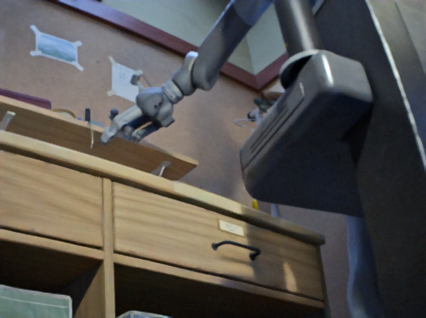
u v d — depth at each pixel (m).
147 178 0.975
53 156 0.880
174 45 1.978
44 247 0.844
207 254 1.023
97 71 1.745
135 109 1.292
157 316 0.964
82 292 0.947
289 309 1.177
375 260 0.625
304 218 1.942
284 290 1.121
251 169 0.787
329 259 1.823
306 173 0.771
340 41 0.682
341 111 0.629
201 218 1.041
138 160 1.560
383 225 0.611
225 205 1.068
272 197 0.840
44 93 1.598
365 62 0.633
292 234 1.180
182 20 2.100
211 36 1.193
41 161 0.880
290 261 1.155
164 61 1.949
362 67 0.628
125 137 1.322
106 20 1.821
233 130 2.046
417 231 0.555
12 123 1.367
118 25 1.847
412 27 0.626
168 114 1.312
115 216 0.930
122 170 0.948
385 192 0.607
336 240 1.805
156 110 1.289
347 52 0.668
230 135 2.025
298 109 0.661
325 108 0.626
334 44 0.696
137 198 0.968
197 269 1.001
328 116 0.640
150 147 1.504
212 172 1.903
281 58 2.091
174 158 1.554
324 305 1.188
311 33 0.670
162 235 0.975
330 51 0.706
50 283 0.986
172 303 1.114
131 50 1.869
